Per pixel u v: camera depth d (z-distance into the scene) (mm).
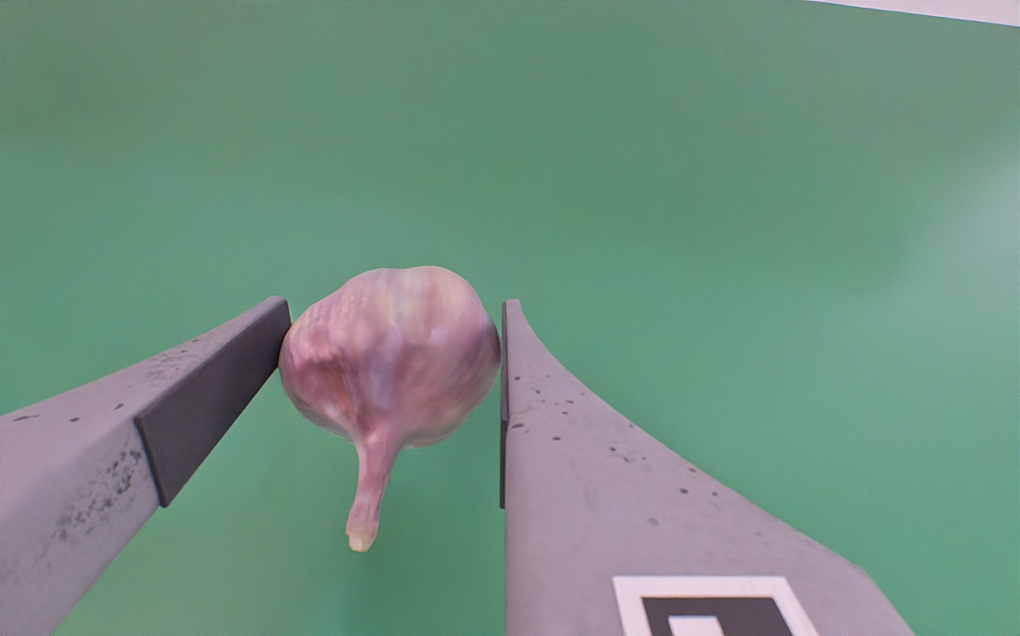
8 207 252
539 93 358
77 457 71
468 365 122
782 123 352
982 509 182
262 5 427
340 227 257
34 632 64
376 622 149
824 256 265
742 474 185
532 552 56
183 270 232
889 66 424
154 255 237
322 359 115
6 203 253
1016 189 316
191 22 398
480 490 175
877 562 168
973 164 332
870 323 236
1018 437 202
